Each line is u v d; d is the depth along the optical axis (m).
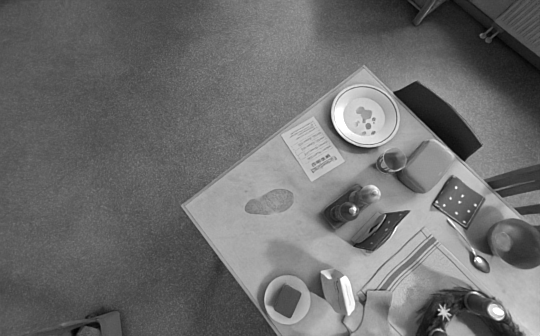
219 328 1.491
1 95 1.820
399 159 0.907
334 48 1.943
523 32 1.745
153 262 1.572
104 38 1.941
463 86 1.878
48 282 1.541
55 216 1.631
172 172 1.705
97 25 1.966
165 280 1.549
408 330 0.836
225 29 1.972
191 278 1.553
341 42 1.956
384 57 1.929
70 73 1.868
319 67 1.903
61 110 1.800
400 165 0.893
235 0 2.037
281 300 0.815
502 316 0.721
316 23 1.994
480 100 1.853
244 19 1.996
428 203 0.936
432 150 0.916
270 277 0.871
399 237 0.906
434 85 1.878
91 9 1.999
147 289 1.536
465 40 1.970
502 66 1.919
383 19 2.009
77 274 1.552
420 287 0.867
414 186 0.901
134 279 1.548
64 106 1.807
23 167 1.702
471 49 1.952
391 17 2.014
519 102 1.851
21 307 1.510
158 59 1.905
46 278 1.546
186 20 1.988
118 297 1.524
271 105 1.827
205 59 1.909
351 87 1.017
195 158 1.730
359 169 0.963
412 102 1.068
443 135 1.046
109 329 1.375
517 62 1.928
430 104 1.017
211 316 1.505
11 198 1.654
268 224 0.912
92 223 1.623
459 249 0.899
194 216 0.916
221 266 1.571
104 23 1.971
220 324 1.496
